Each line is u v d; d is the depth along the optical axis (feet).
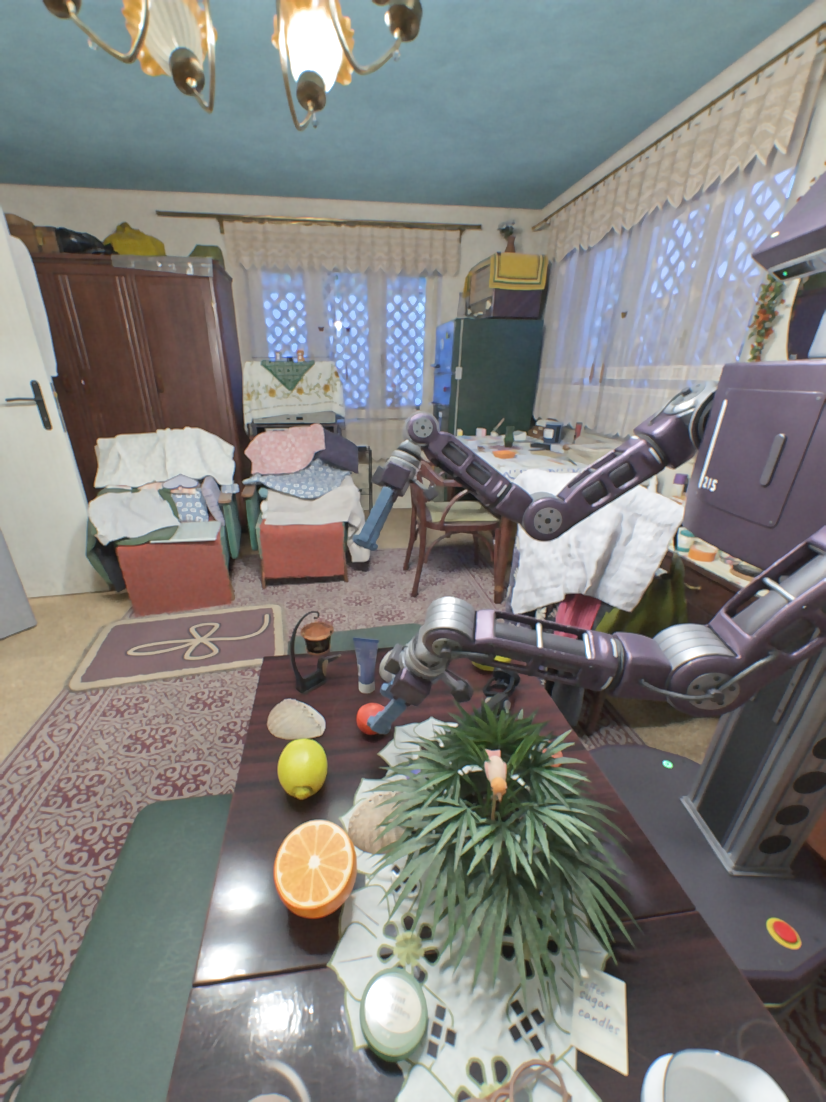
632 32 5.316
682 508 3.852
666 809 3.373
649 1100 1.150
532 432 10.416
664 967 1.599
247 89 6.404
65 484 7.652
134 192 10.022
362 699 2.908
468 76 6.111
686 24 5.192
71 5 2.225
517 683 2.934
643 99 6.613
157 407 10.120
